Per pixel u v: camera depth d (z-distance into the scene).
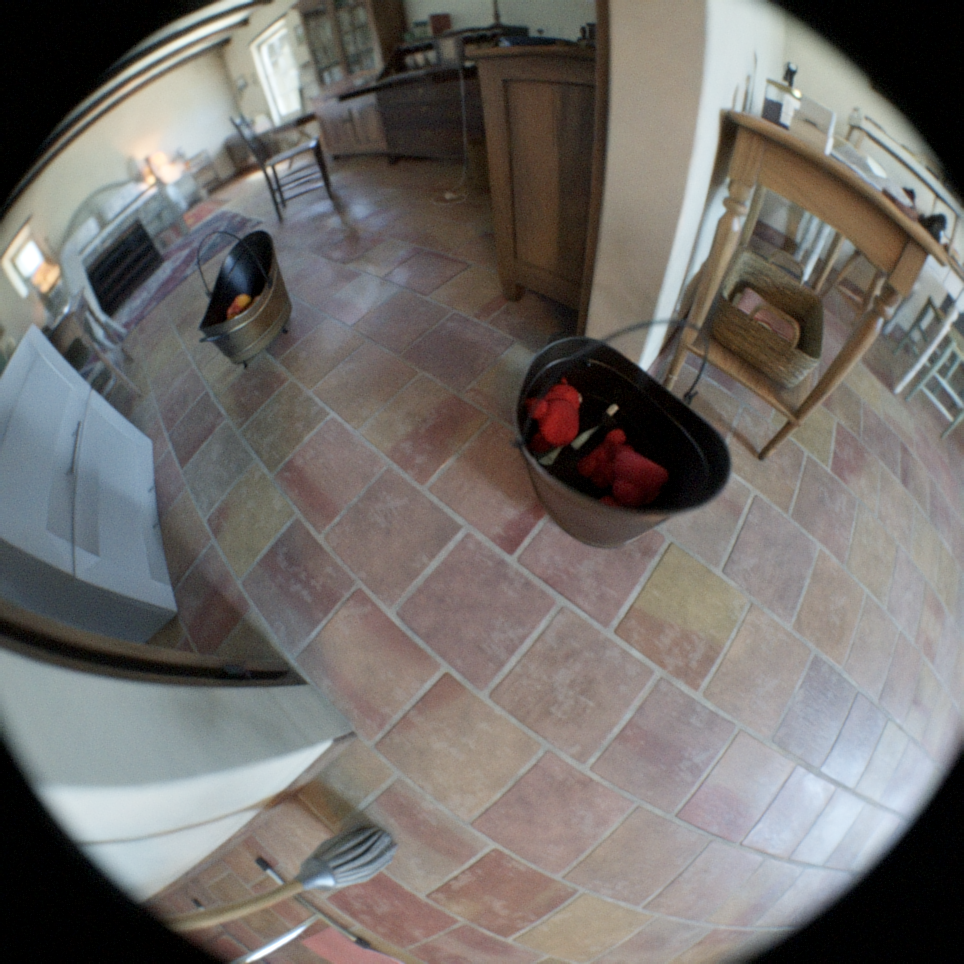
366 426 0.964
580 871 0.437
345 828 0.513
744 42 0.163
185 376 1.203
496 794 0.555
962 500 0.591
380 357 1.077
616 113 0.336
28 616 0.133
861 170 0.242
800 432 0.844
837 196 0.251
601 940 0.297
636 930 0.298
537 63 0.408
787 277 0.714
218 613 0.758
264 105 2.521
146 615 0.665
